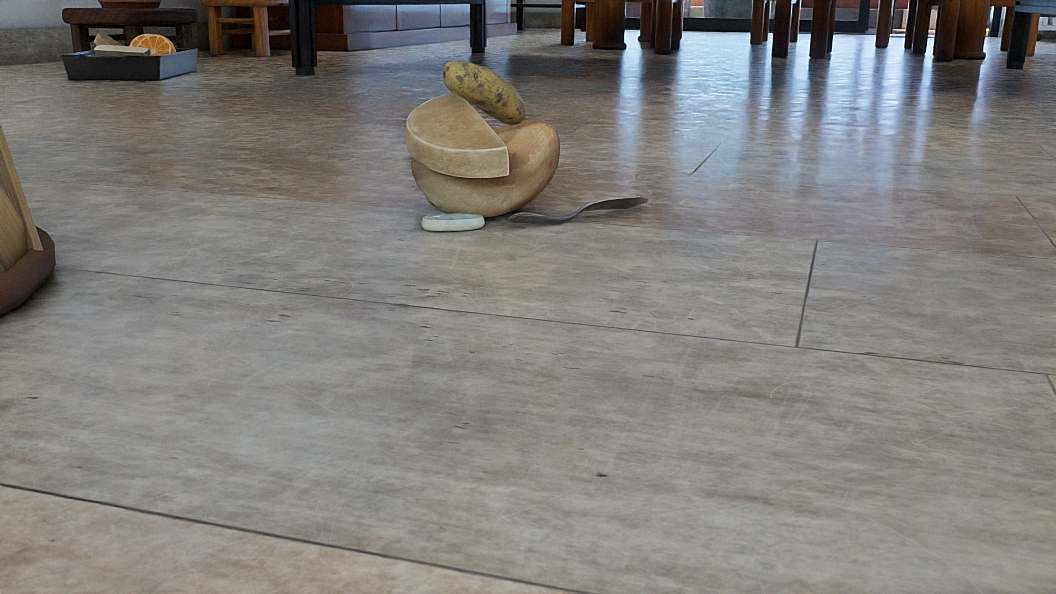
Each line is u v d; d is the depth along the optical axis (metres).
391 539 0.397
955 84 2.583
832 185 1.163
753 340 0.633
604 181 1.173
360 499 0.429
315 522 0.410
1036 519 0.418
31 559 0.381
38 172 1.191
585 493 0.436
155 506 0.421
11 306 0.664
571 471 0.456
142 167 1.233
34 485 0.438
